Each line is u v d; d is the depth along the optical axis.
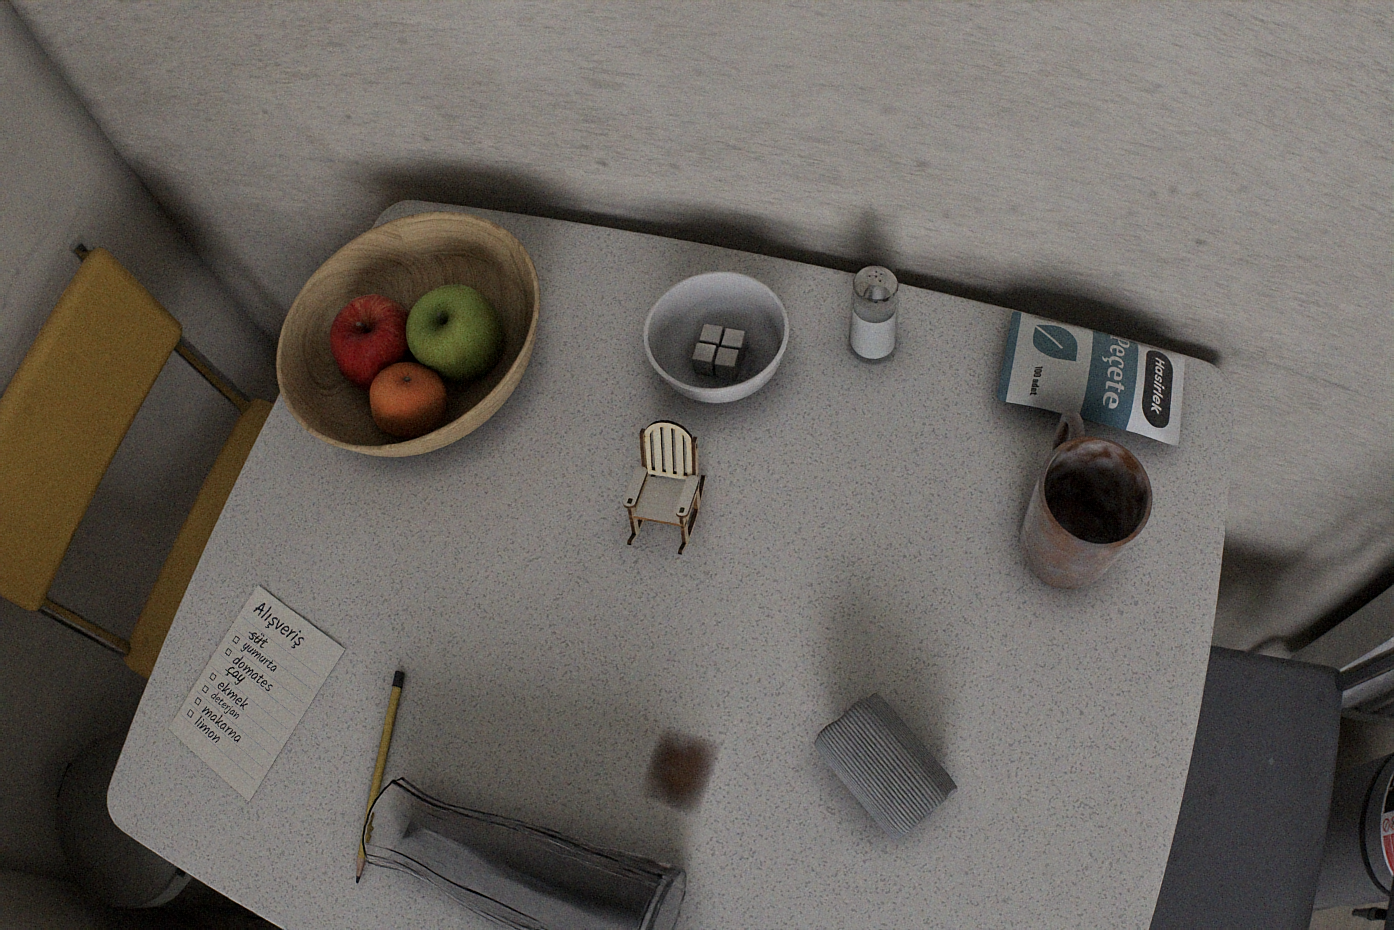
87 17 0.786
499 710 0.681
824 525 0.706
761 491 0.725
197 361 1.069
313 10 0.717
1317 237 0.567
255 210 1.072
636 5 0.627
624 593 0.707
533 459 0.765
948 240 0.747
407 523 0.757
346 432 0.769
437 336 0.738
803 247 0.824
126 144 1.010
